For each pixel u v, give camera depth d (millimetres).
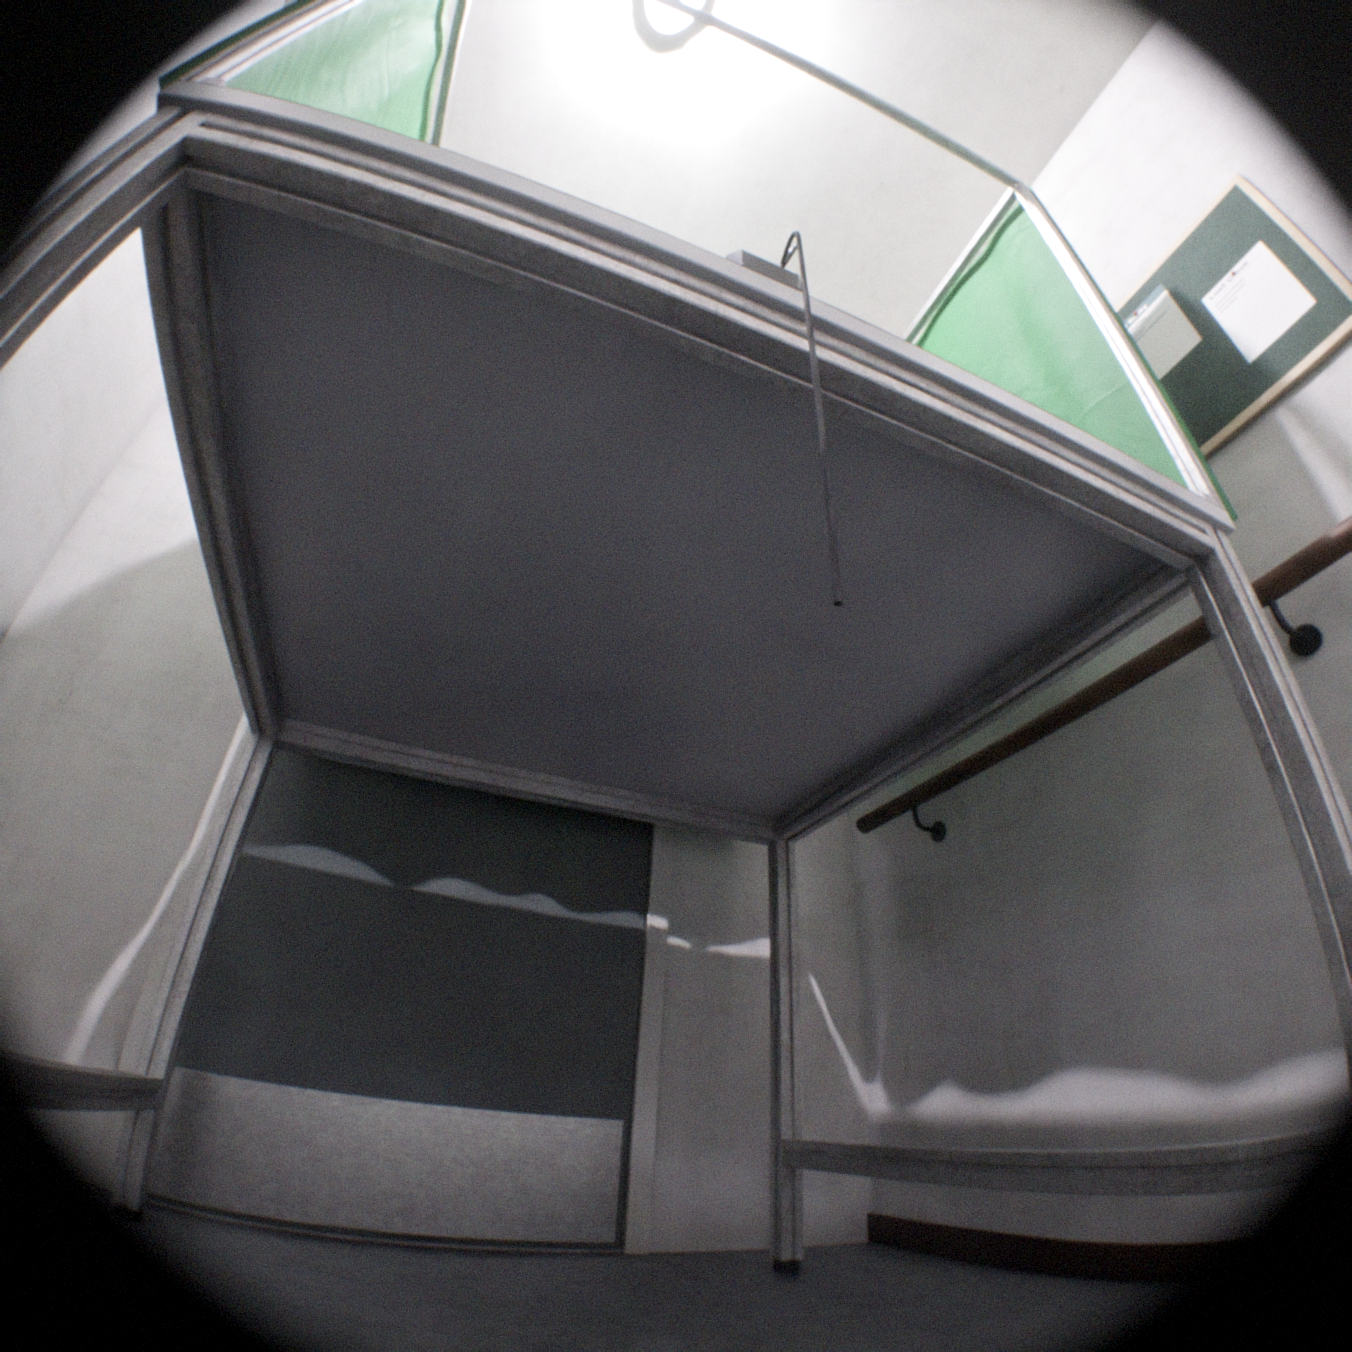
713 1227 1296
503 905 1452
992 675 1026
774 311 580
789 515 783
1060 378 1116
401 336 614
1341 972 502
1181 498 726
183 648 1446
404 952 1330
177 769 1326
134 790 1272
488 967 1379
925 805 1655
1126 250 1429
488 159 1839
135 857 1218
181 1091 1059
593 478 750
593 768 1370
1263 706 644
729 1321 807
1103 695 1171
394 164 485
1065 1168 702
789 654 1012
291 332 609
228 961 1194
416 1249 1064
